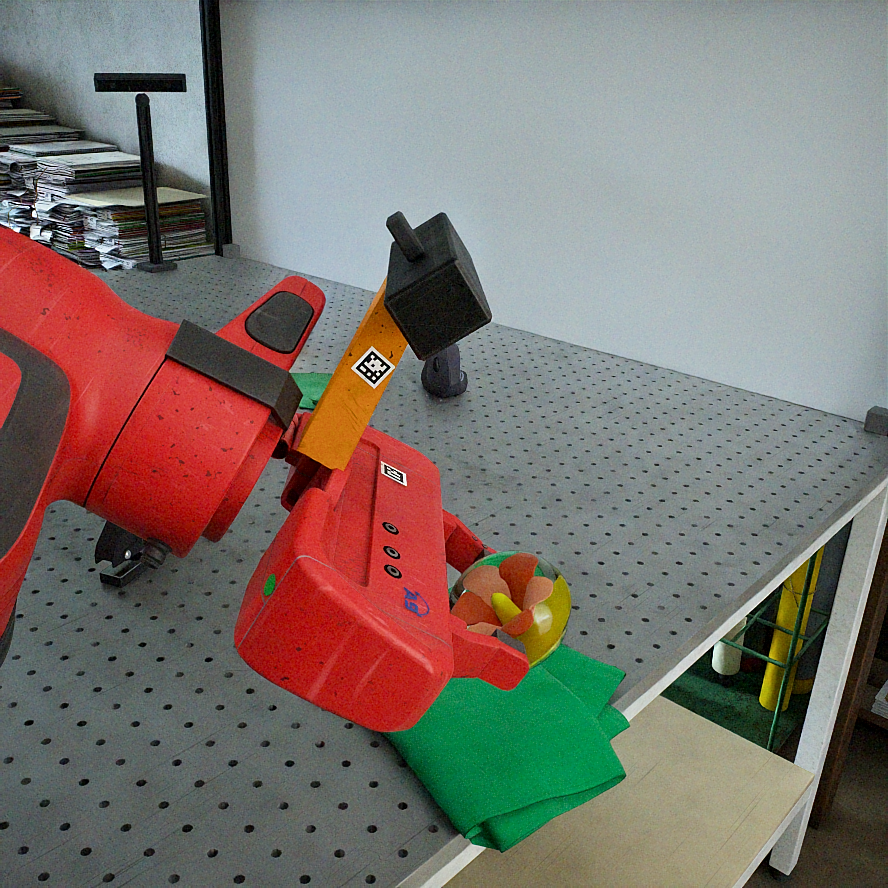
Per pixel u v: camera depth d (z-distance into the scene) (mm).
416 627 331
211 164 1898
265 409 364
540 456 1015
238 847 501
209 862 491
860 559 1148
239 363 362
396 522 401
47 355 332
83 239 2876
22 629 685
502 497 917
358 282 1726
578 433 1081
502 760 549
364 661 316
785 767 1291
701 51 1150
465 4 1380
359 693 320
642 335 1330
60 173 2796
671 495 931
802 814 1313
